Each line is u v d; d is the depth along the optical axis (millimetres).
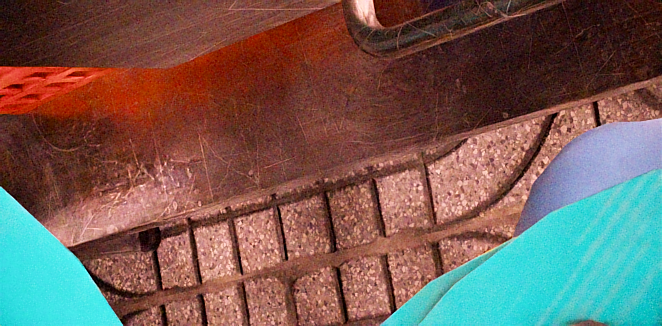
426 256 1474
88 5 477
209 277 1681
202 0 531
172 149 1426
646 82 1096
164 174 1435
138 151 1459
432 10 1214
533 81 1151
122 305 1783
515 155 1400
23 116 1581
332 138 1290
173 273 1721
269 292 1619
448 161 1452
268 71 1338
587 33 1117
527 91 1155
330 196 1556
